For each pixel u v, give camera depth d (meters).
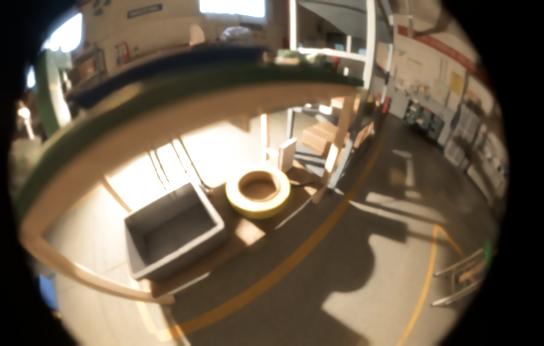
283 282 0.541
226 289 0.516
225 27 1.741
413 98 1.955
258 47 0.155
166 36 1.285
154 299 0.301
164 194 0.516
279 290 0.512
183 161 1.274
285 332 0.345
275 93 0.215
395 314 0.238
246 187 0.744
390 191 0.897
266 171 0.728
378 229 0.677
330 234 0.712
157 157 0.676
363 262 0.548
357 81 0.328
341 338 0.261
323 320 0.364
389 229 0.656
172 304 0.413
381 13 0.207
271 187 0.739
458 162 1.056
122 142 0.110
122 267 0.485
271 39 2.412
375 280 0.448
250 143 1.464
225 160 1.257
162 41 1.306
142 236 0.486
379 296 0.369
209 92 0.126
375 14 0.184
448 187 0.774
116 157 0.111
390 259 0.507
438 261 0.309
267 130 0.955
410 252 0.484
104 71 0.858
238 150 1.372
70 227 0.513
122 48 0.843
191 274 0.410
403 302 0.268
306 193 0.700
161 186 1.026
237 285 0.534
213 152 1.364
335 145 0.578
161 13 0.911
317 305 0.430
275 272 0.582
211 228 0.564
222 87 0.132
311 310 0.416
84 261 0.372
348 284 0.478
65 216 0.571
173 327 0.314
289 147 0.716
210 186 1.024
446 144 1.411
